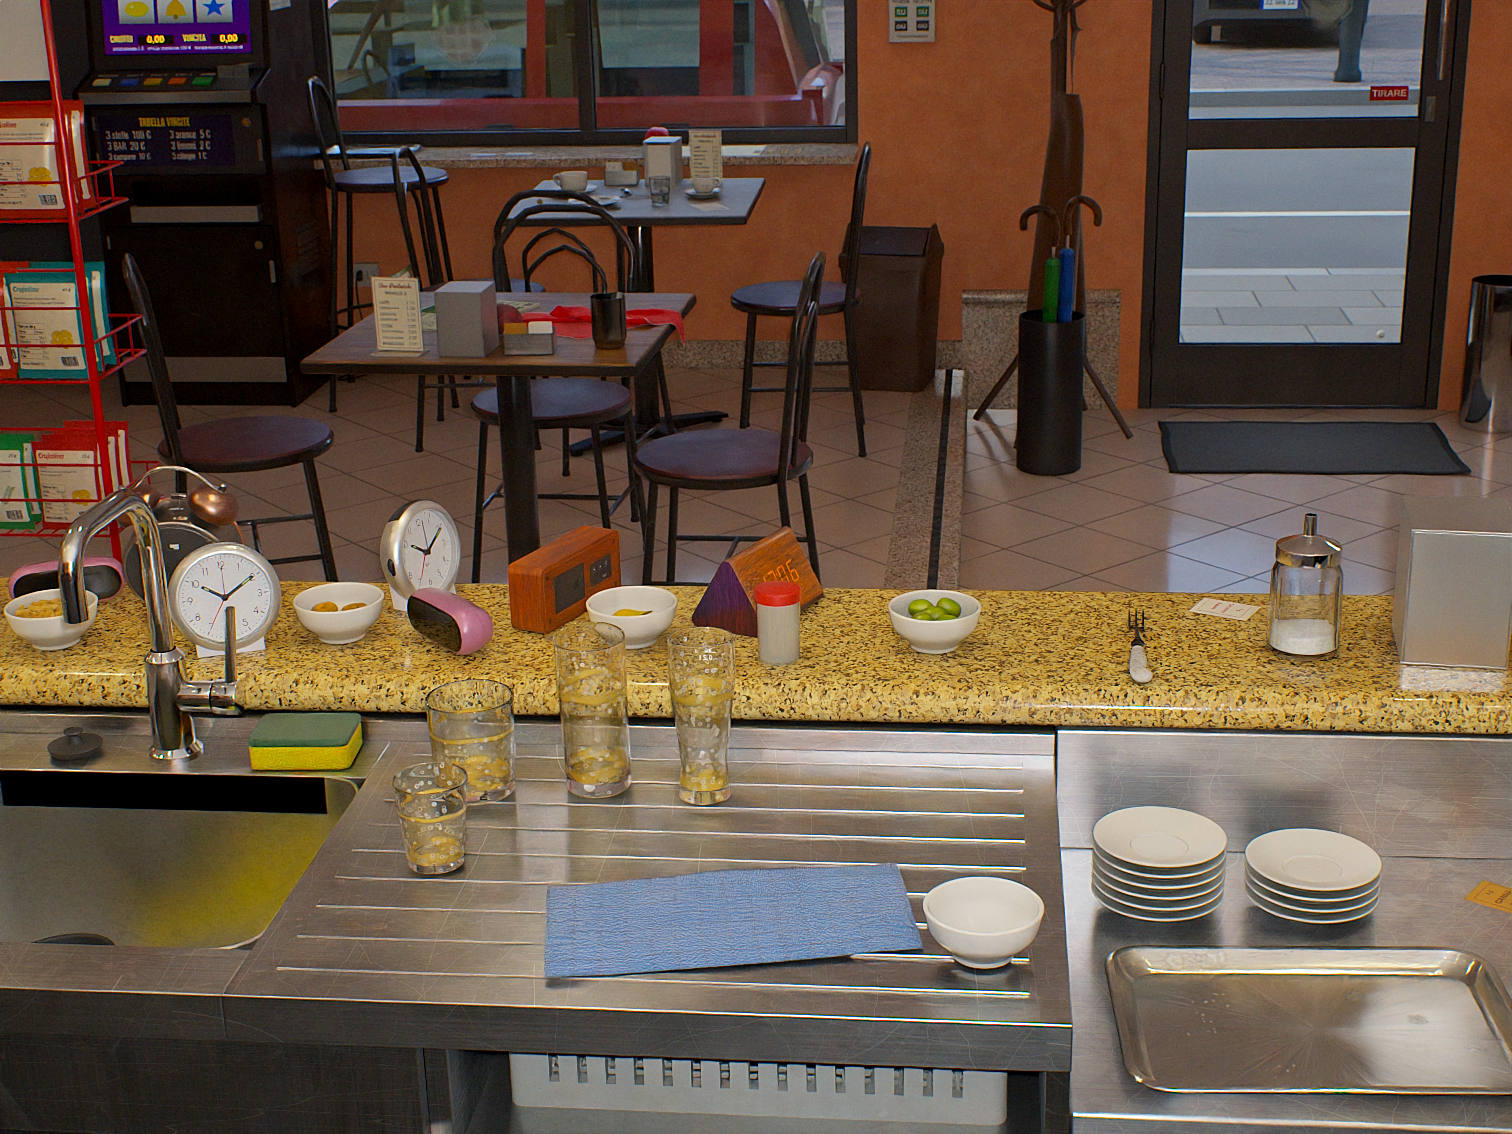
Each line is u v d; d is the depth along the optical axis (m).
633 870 1.744
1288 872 1.843
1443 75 6.620
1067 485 6.311
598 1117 1.665
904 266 6.705
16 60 3.686
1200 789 1.946
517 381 4.542
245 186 6.778
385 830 1.827
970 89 6.855
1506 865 1.926
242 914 1.996
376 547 5.460
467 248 7.213
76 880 2.004
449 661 2.043
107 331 3.980
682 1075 1.658
